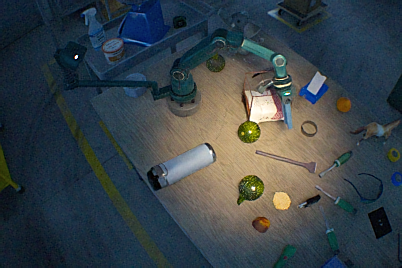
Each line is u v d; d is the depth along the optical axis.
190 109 1.195
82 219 1.777
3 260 1.556
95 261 1.614
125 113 1.251
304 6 2.713
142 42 1.535
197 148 1.051
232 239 0.933
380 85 2.393
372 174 1.036
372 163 1.065
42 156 2.063
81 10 3.272
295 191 1.021
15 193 1.874
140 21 1.423
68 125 2.226
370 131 1.025
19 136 2.181
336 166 1.058
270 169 1.078
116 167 2.001
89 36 1.452
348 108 1.177
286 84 0.915
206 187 1.047
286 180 1.049
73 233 1.718
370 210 0.950
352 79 2.433
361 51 2.675
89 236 1.710
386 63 2.580
